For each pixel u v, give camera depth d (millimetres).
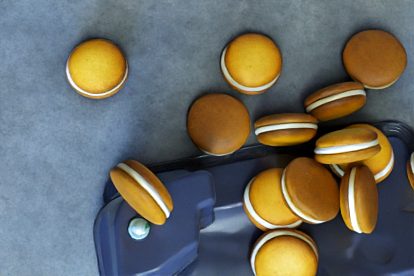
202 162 1625
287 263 1497
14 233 1587
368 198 1503
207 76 1673
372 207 1514
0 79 1667
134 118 1649
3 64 1676
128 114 1651
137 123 1646
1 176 1615
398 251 1533
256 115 1653
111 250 1429
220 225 1571
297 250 1495
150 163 1625
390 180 1591
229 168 1597
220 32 1698
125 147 1633
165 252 1410
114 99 1659
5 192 1607
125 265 1404
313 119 1581
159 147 1634
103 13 1707
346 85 1584
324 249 1536
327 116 1597
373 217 1518
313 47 1691
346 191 1501
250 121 1649
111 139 1637
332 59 1685
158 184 1364
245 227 1573
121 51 1654
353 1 1719
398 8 1716
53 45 1687
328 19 1708
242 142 1602
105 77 1630
